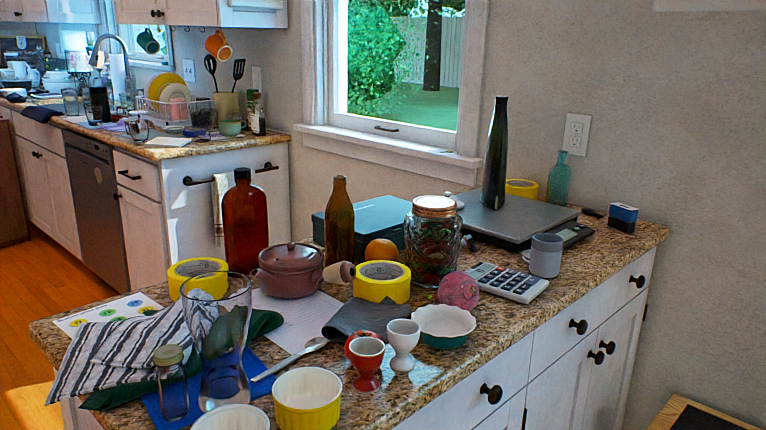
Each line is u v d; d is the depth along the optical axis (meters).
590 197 1.596
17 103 3.292
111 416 0.705
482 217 1.363
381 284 0.978
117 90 3.497
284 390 0.720
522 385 1.068
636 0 1.402
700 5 1.309
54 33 4.412
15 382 2.235
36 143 3.263
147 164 2.186
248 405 0.658
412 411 0.759
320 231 1.263
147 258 2.414
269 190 2.543
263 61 2.558
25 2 3.759
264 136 2.467
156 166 2.158
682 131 1.392
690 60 1.347
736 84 1.292
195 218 2.306
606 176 1.551
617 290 1.342
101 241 2.766
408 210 1.316
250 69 2.644
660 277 1.507
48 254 3.474
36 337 0.892
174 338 0.806
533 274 1.136
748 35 1.257
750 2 1.242
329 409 0.671
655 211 1.479
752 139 1.294
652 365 1.575
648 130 1.448
